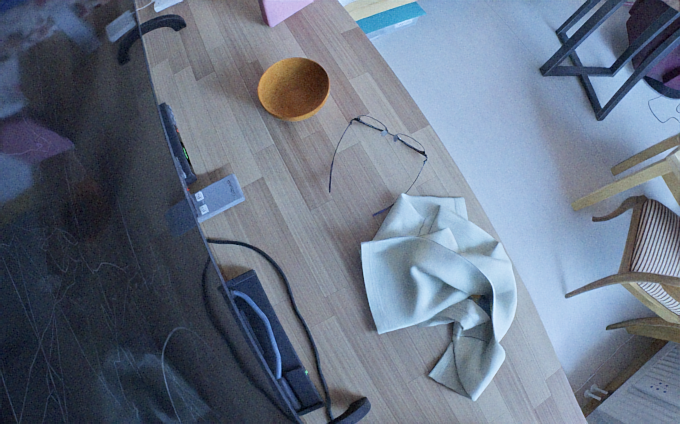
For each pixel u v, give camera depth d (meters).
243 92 0.590
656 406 0.977
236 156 0.560
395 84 0.594
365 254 0.501
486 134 1.645
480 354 0.468
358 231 0.531
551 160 1.616
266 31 0.626
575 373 1.338
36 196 0.148
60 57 0.225
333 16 0.634
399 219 0.520
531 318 0.494
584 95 1.727
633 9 1.751
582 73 1.718
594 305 1.424
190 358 0.246
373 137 0.568
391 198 0.543
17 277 0.115
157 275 0.271
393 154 0.561
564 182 1.587
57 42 0.228
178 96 0.591
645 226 1.054
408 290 0.493
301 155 0.560
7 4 0.184
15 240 0.123
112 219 0.235
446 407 0.461
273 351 0.465
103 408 0.124
